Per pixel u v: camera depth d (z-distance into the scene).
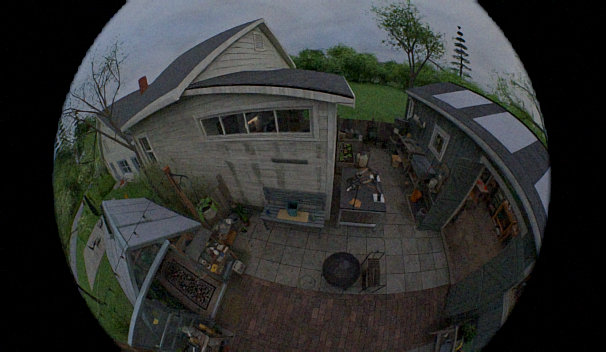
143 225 1.262
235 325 1.675
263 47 4.213
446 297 1.437
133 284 0.622
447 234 2.505
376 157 5.122
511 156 0.664
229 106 2.072
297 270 2.552
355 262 2.200
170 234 1.327
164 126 2.580
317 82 2.022
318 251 2.823
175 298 1.653
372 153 5.332
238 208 3.590
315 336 1.569
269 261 2.711
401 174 4.333
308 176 2.666
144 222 1.340
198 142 2.677
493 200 2.451
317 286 2.287
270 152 2.508
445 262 2.026
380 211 2.556
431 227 2.635
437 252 2.276
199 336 0.967
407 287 1.939
